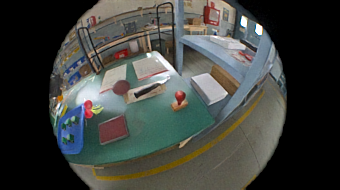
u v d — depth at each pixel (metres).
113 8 1.035
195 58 2.001
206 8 1.660
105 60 1.736
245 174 0.459
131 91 0.333
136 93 0.279
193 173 0.649
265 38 0.064
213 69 0.712
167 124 0.245
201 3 1.548
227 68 0.236
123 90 0.291
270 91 1.232
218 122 0.370
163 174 0.665
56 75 0.110
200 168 0.675
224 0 0.213
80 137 0.178
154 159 0.771
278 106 0.909
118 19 1.375
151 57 0.505
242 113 1.011
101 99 0.317
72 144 0.172
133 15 1.465
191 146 0.840
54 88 0.102
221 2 1.415
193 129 0.230
